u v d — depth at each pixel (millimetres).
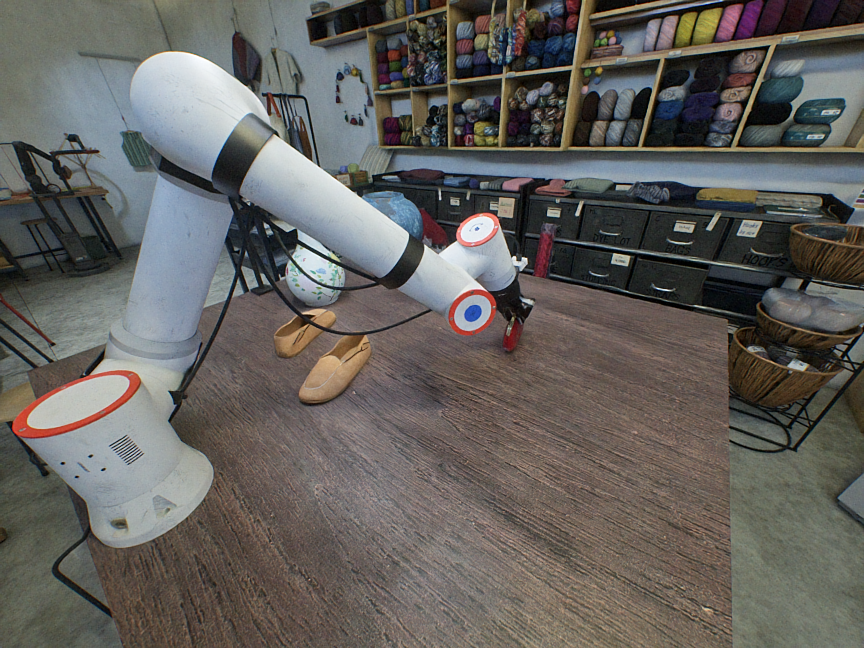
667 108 1743
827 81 1510
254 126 323
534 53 1910
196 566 435
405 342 879
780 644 1014
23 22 3648
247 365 810
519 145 2210
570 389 706
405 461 564
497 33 1910
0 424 1885
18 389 1462
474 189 2387
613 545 444
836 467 1518
